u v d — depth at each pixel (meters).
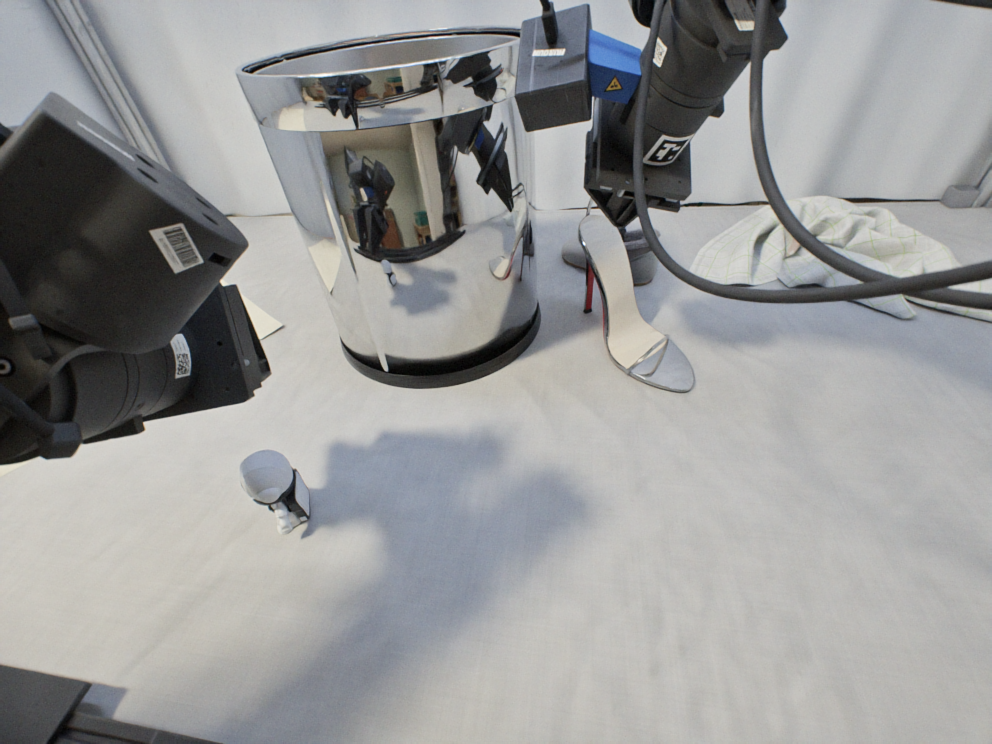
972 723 0.258
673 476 0.395
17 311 0.142
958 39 0.612
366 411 0.489
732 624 0.306
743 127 0.714
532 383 0.498
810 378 0.467
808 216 0.649
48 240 0.145
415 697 0.291
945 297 0.132
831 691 0.274
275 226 0.899
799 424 0.424
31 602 0.362
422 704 0.288
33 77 0.710
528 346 0.544
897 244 0.560
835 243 0.600
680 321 0.556
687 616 0.312
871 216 0.618
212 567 0.370
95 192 0.144
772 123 0.705
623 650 0.300
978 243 0.626
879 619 0.300
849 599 0.311
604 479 0.399
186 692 0.305
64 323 0.152
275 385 0.535
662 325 0.554
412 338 0.463
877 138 0.704
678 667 0.290
